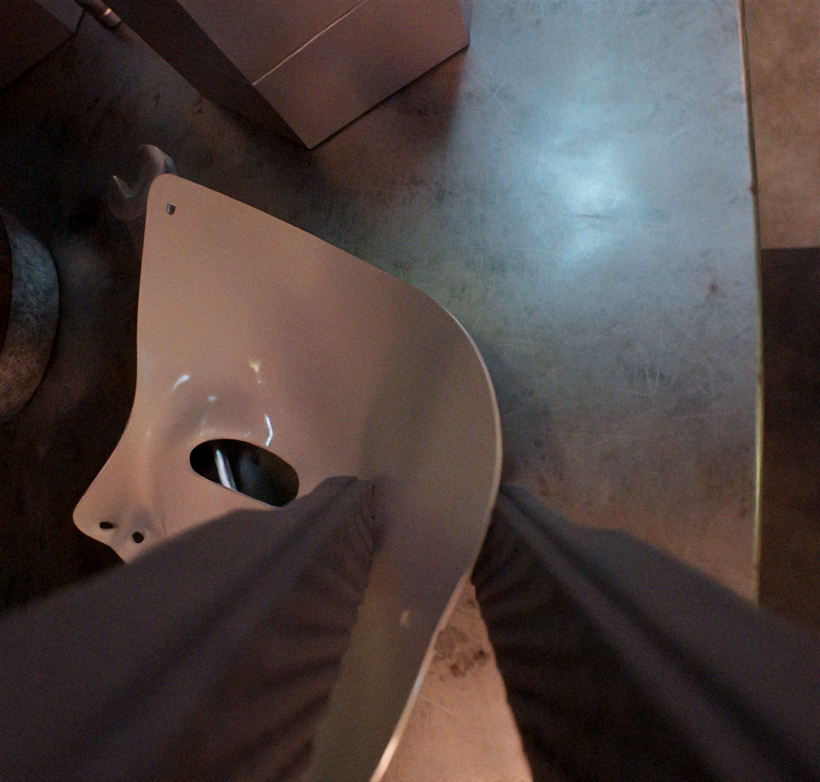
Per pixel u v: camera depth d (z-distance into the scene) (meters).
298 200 0.153
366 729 0.082
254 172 0.161
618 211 0.118
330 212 0.148
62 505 0.184
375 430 0.117
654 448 0.111
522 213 0.127
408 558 0.091
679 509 0.108
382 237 0.141
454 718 0.123
